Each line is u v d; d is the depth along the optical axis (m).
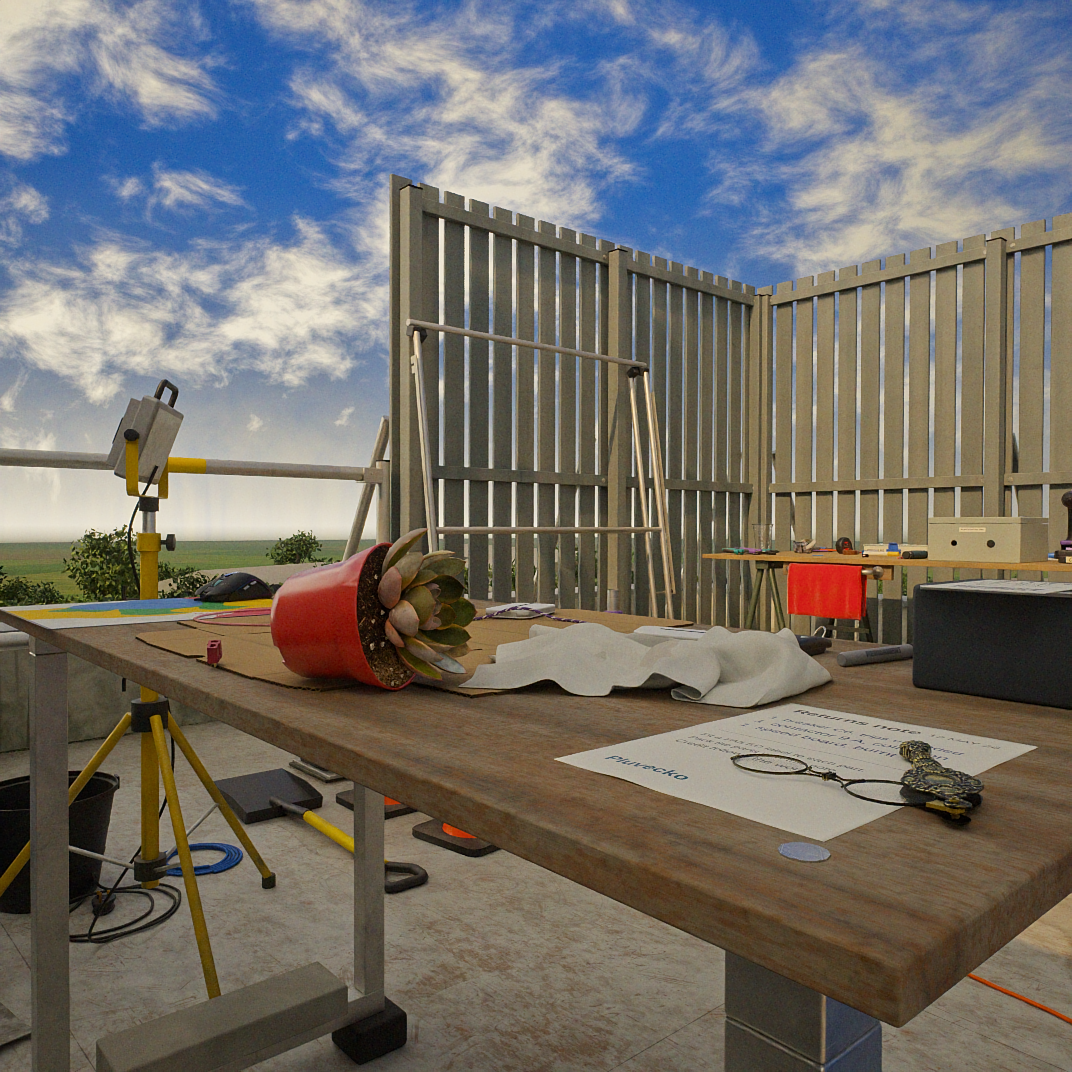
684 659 0.601
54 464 2.401
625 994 1.693
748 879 0.284
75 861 2.076
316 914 2.038
